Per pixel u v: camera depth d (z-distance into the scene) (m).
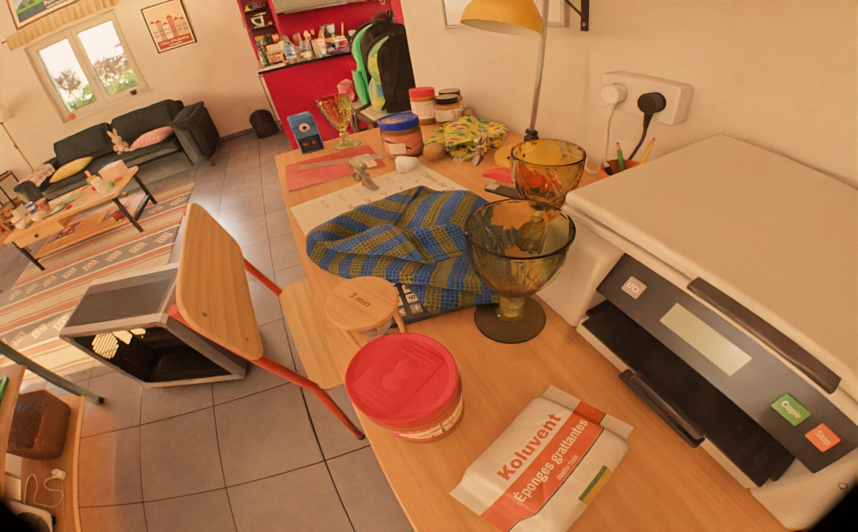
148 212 2.293
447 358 0.202
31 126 2.466
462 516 0.186
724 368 0.168
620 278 0.248
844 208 0.193
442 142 0.785
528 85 0.716
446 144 0.749
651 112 0.417
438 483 0.213
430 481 0.215
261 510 0.618
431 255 0.415
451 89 0.938
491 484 0.171
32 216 1.618
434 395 0.181
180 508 0.591
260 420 0.875
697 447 0.191
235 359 0.987
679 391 0.205
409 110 1.391
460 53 0.891
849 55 0.178
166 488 0.643
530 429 0.203
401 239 0.423
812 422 0.106
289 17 3.167
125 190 2.654
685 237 0.205
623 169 0.442
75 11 2.022
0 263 1.977
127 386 0.975
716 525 0.125
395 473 0.223
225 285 0.488
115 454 0.718
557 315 0.346
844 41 0.175
